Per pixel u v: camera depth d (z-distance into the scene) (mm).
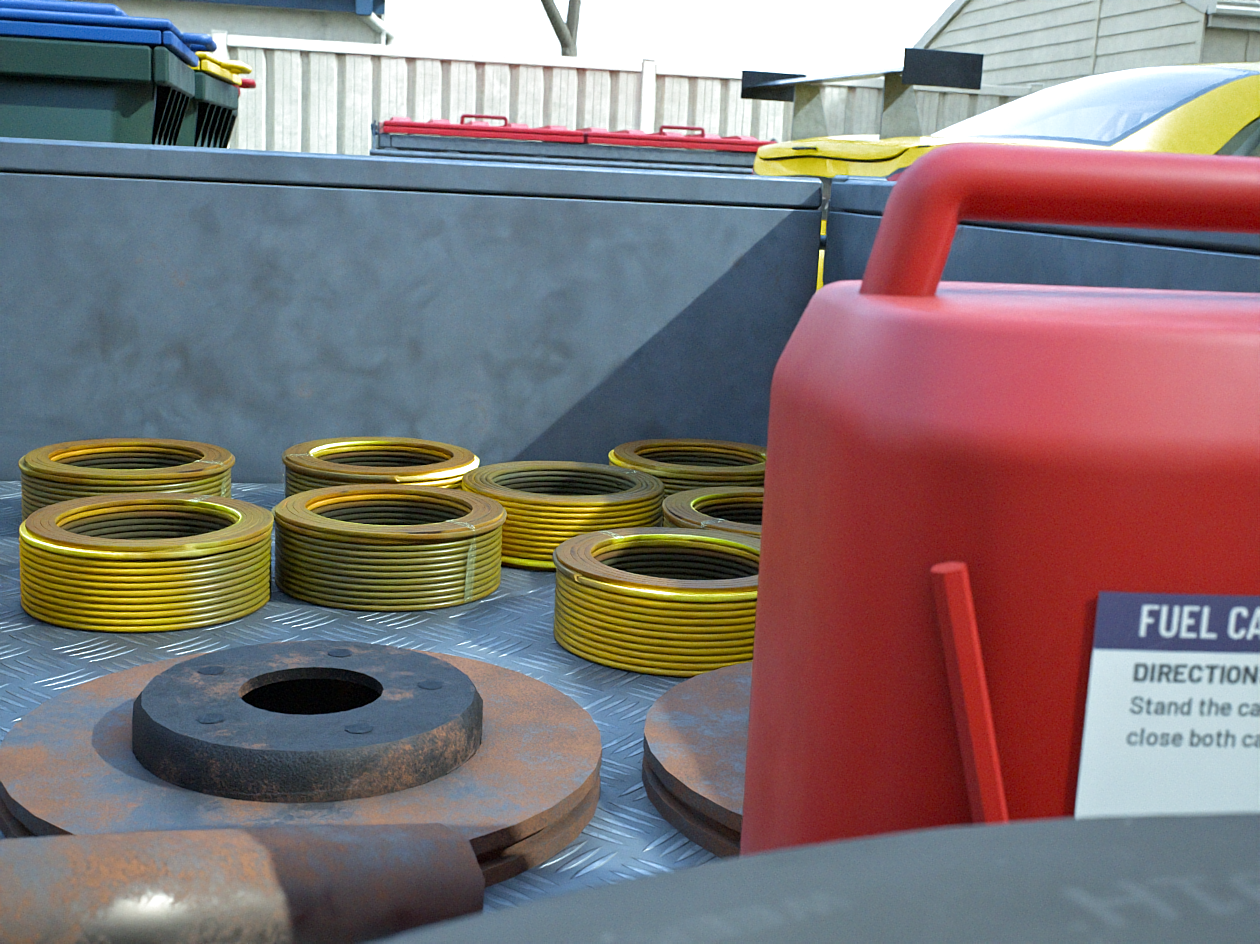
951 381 377
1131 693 380
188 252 1355
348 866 468
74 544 941
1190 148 4682
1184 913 219
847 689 400
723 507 1185
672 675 913
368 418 1413
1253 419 373
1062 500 371
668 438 1418
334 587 1017
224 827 625
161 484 1157
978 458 372
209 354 1375
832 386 414
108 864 411
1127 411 371
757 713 490
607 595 919
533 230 1408
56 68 2282
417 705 714
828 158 5022
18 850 412
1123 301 436
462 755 702
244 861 440
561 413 1447
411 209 1384
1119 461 369
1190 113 4762
